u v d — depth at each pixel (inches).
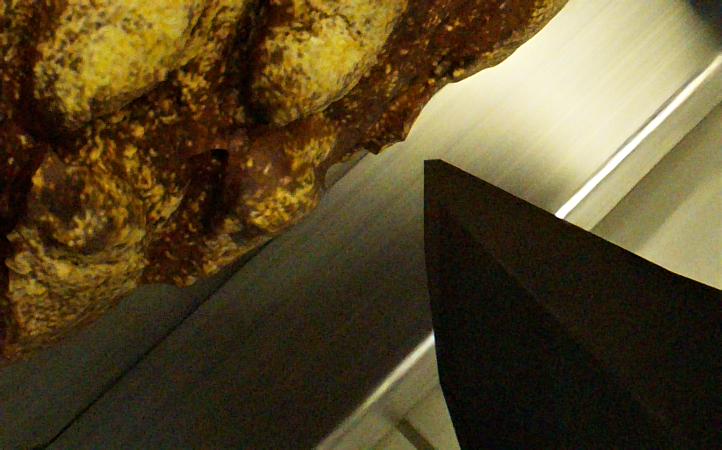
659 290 2.93
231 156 6.34
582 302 2.84
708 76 11.71
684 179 11.99
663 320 2.72
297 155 6.50
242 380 10.60
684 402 2.28
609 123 11.53
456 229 3.55
